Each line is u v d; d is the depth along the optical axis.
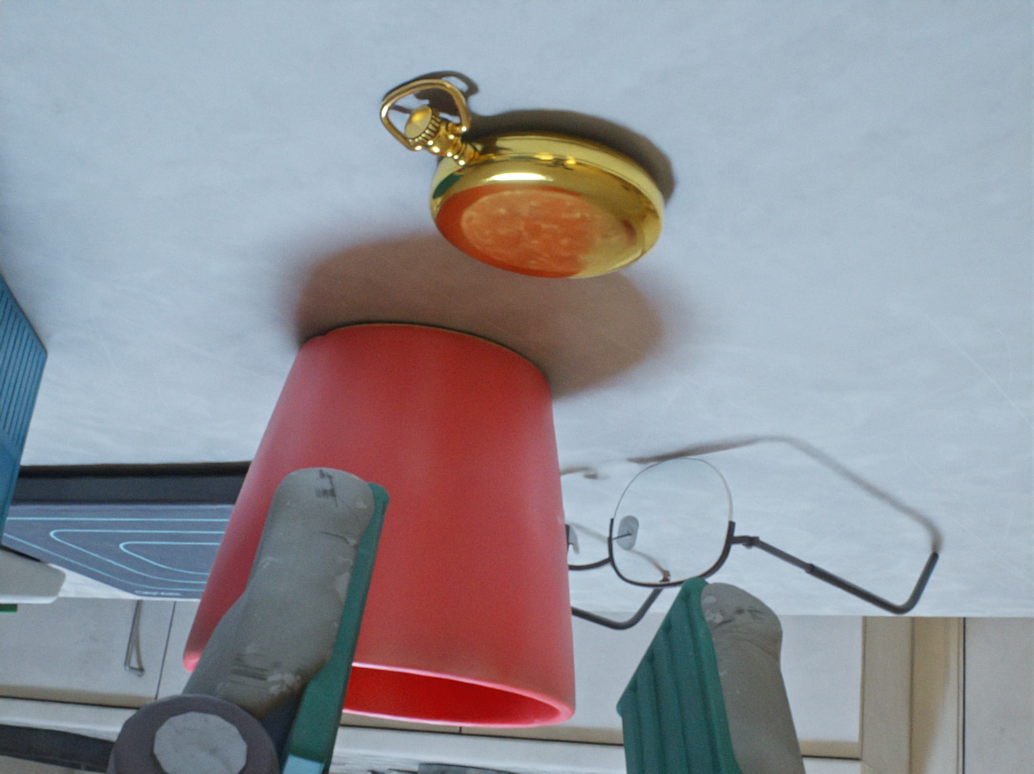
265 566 0.136
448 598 0.308
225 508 0.494
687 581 0.158
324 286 0.331
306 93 0.248
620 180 0.248
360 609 0.137
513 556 0.324
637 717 0.163
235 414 0.438
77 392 0.436
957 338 0.317
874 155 0.245
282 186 0.284
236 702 0.119
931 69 0.218
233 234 0.309
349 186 0.280
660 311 0.322
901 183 0.253
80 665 2.123
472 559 0.316
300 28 0.228
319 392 0.341
